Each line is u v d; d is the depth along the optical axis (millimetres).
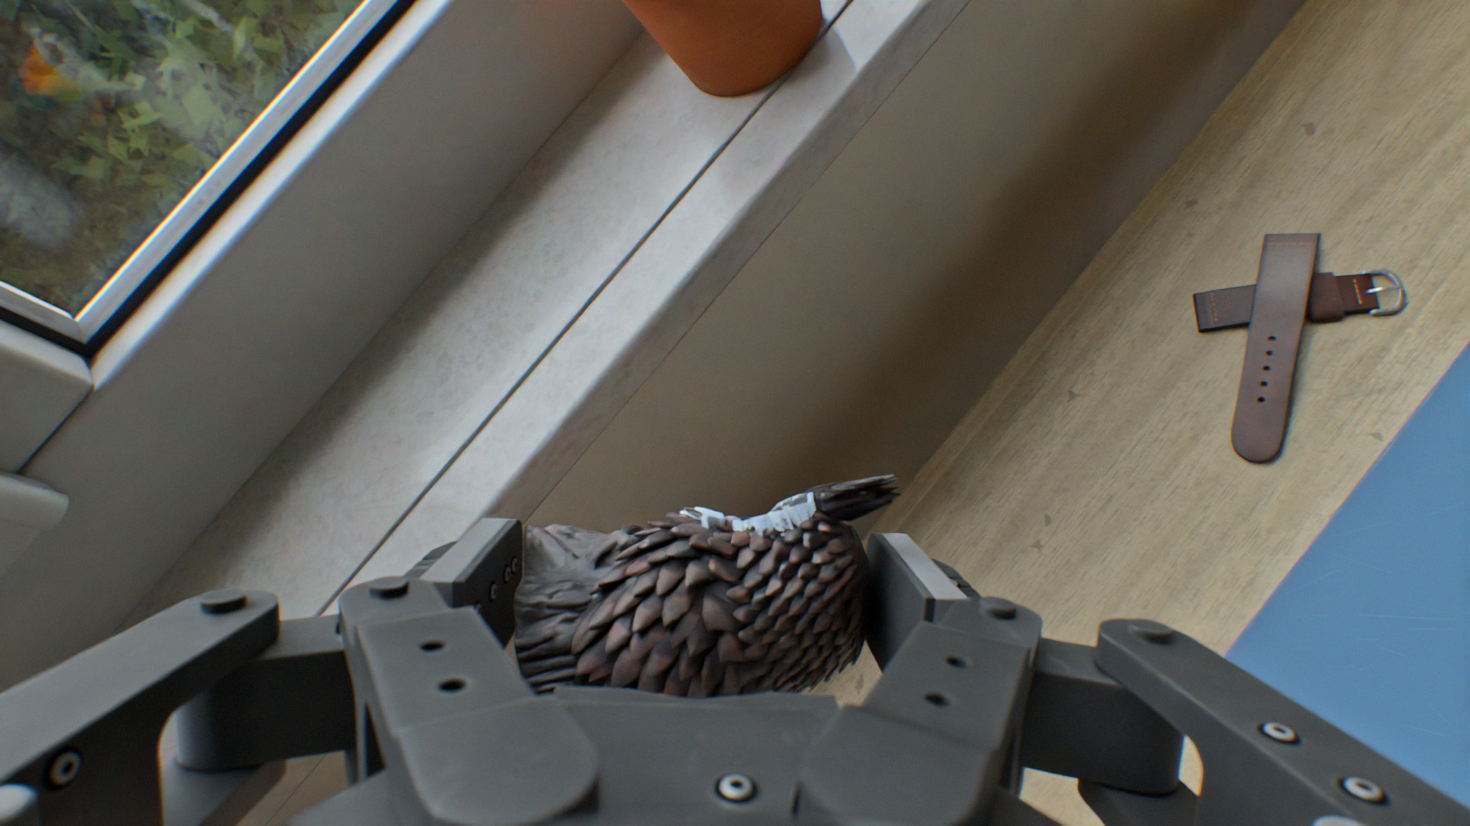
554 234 329
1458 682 269
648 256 298
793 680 129
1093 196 571
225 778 90
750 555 127
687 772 66
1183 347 373
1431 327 332
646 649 118
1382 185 365
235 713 91
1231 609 320
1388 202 361
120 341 302
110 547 327
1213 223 393
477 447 294
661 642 119
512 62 333
